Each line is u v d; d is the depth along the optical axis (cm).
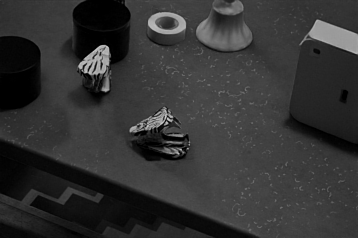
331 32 117.9
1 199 200.5
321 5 147.0
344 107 120.1
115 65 131.6
